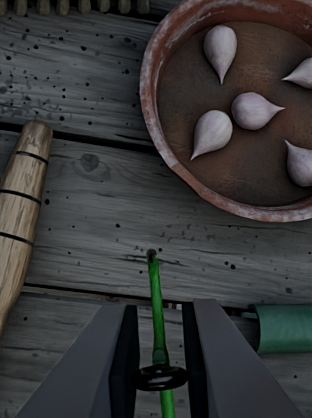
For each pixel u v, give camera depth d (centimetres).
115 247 35.2
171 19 36.6
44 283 34.0
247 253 36.7
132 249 35.3
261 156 37.9
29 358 32.6
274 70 39.9
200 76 38.6
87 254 34.7
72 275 34.2
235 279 36.1
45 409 5.4
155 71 36.4
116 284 34.6
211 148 36.4
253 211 34.2
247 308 36.0
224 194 36.7
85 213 35.4
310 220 38.1
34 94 36.8
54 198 35.3
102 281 34.5
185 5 37.1
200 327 8.1
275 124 38.8
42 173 33.2
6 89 36.5
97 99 37.5
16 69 37.0
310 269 37.2
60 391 5.9
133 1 39.9
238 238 36.8
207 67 38.9
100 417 6.0
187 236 36.2
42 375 32.5
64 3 37.6
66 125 36.6
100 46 38.5
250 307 35.2
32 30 37.9
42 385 6.1
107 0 38.2
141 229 35.8
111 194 36.0
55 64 37.6
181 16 37.1
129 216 35.8
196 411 6.8
